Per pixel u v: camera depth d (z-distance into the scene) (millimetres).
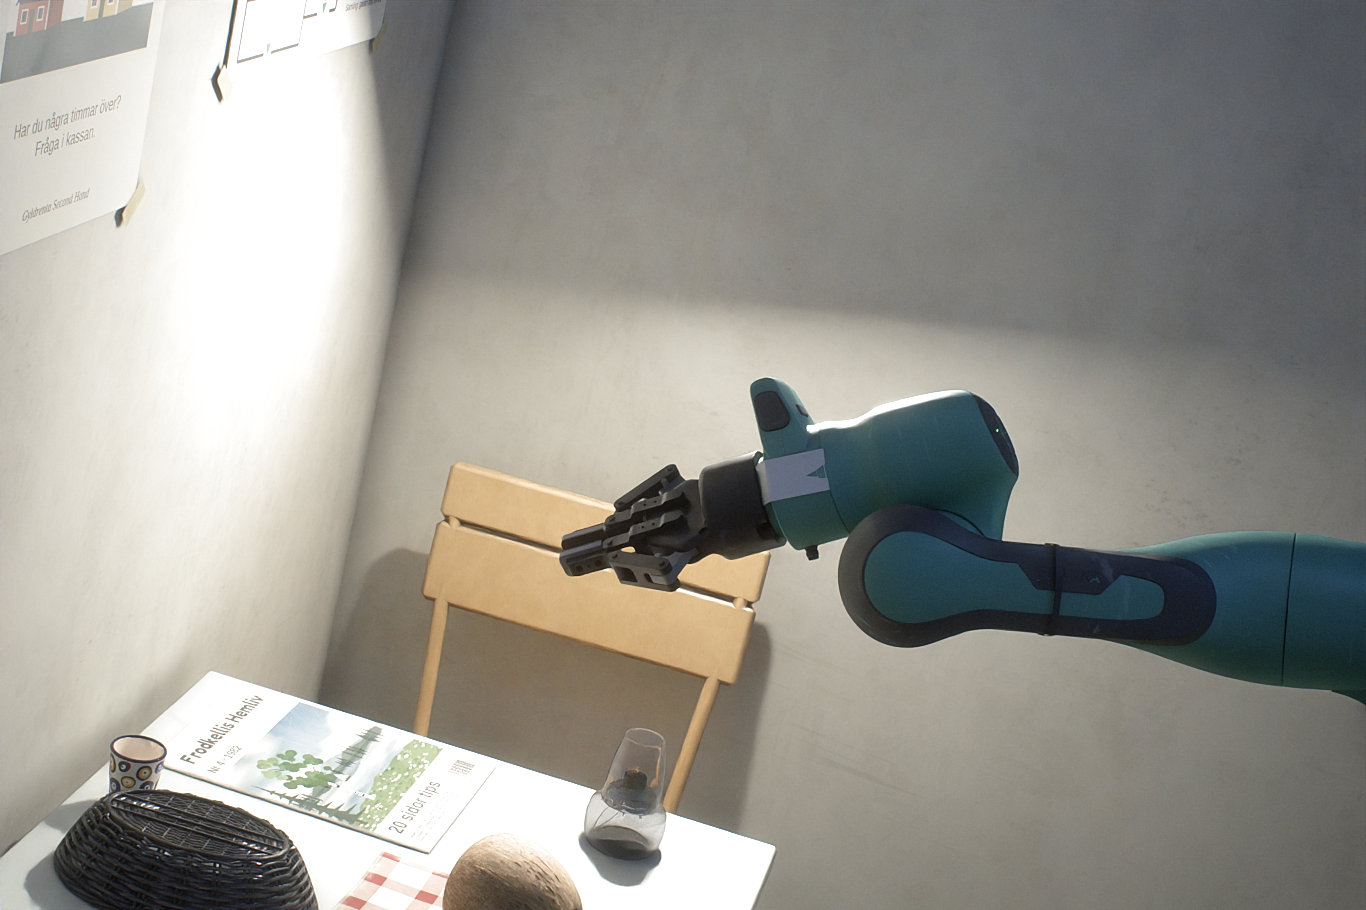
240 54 2139
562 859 2280
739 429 2831
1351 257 2631
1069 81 2646
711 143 2749
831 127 2715
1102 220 2678
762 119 2729
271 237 2371
